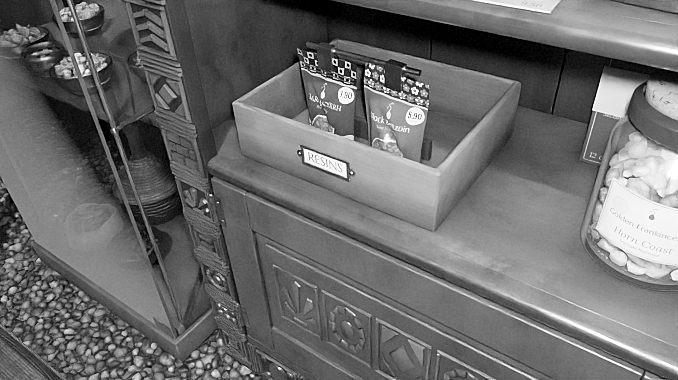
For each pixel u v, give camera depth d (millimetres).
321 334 685
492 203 547
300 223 578
